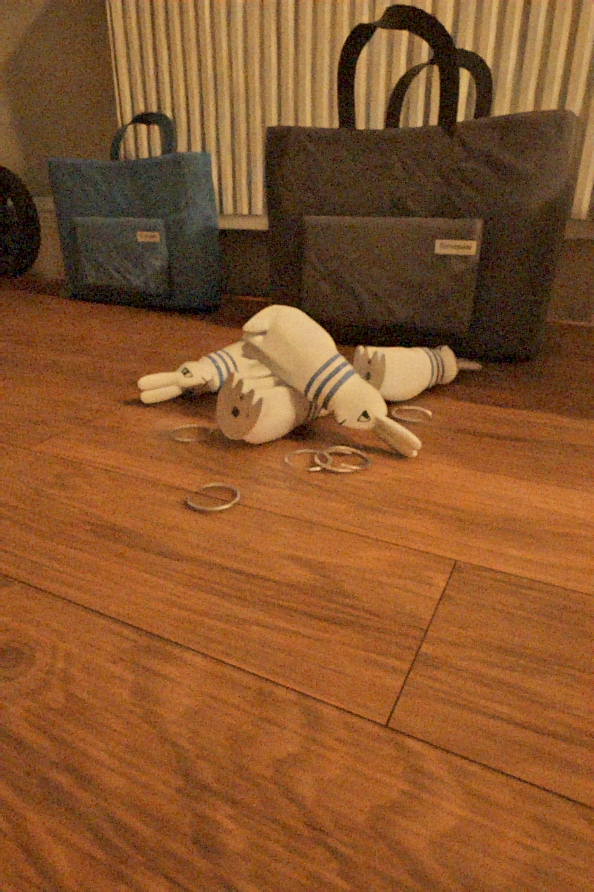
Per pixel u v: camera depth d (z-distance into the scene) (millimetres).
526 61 847
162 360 781
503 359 768
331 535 379
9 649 284
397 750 232
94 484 446
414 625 300
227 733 240
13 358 790
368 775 222
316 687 262
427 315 775
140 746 234
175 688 262
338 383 484
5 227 1524
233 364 632
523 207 690
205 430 549
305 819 207
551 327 974
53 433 542
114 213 1099
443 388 667
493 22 850
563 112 659
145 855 196
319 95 994
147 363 767
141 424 563
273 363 513
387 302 794
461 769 225
